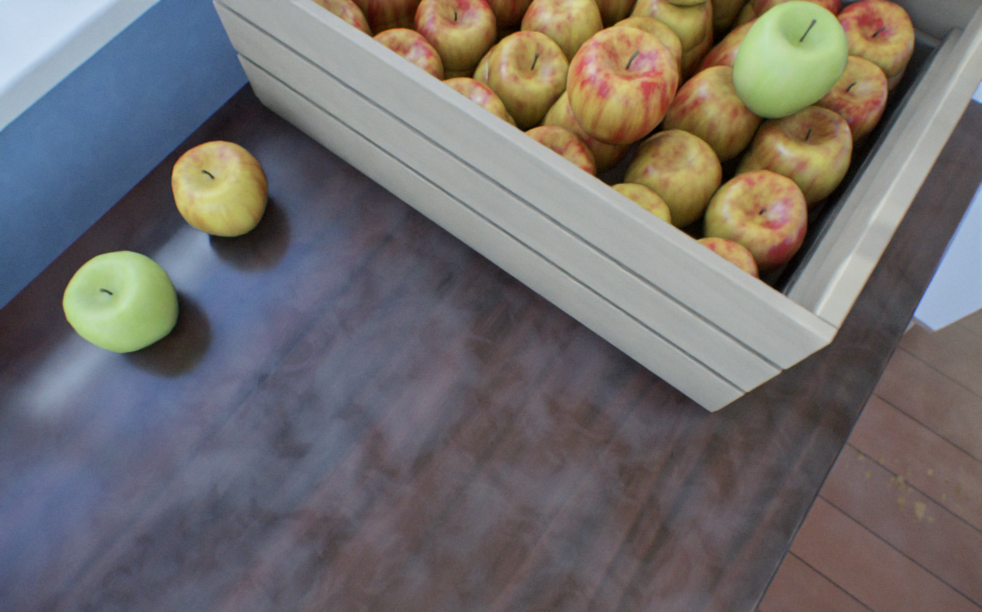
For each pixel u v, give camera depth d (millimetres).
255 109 567
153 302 446
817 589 1128
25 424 467
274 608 425
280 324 496
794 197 431
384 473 457
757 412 476
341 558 437
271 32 440
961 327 1305
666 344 430
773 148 459
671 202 447
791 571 1138
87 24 444
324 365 485
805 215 432
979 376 1269
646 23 488
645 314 415
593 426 471
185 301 502
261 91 540
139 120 645
